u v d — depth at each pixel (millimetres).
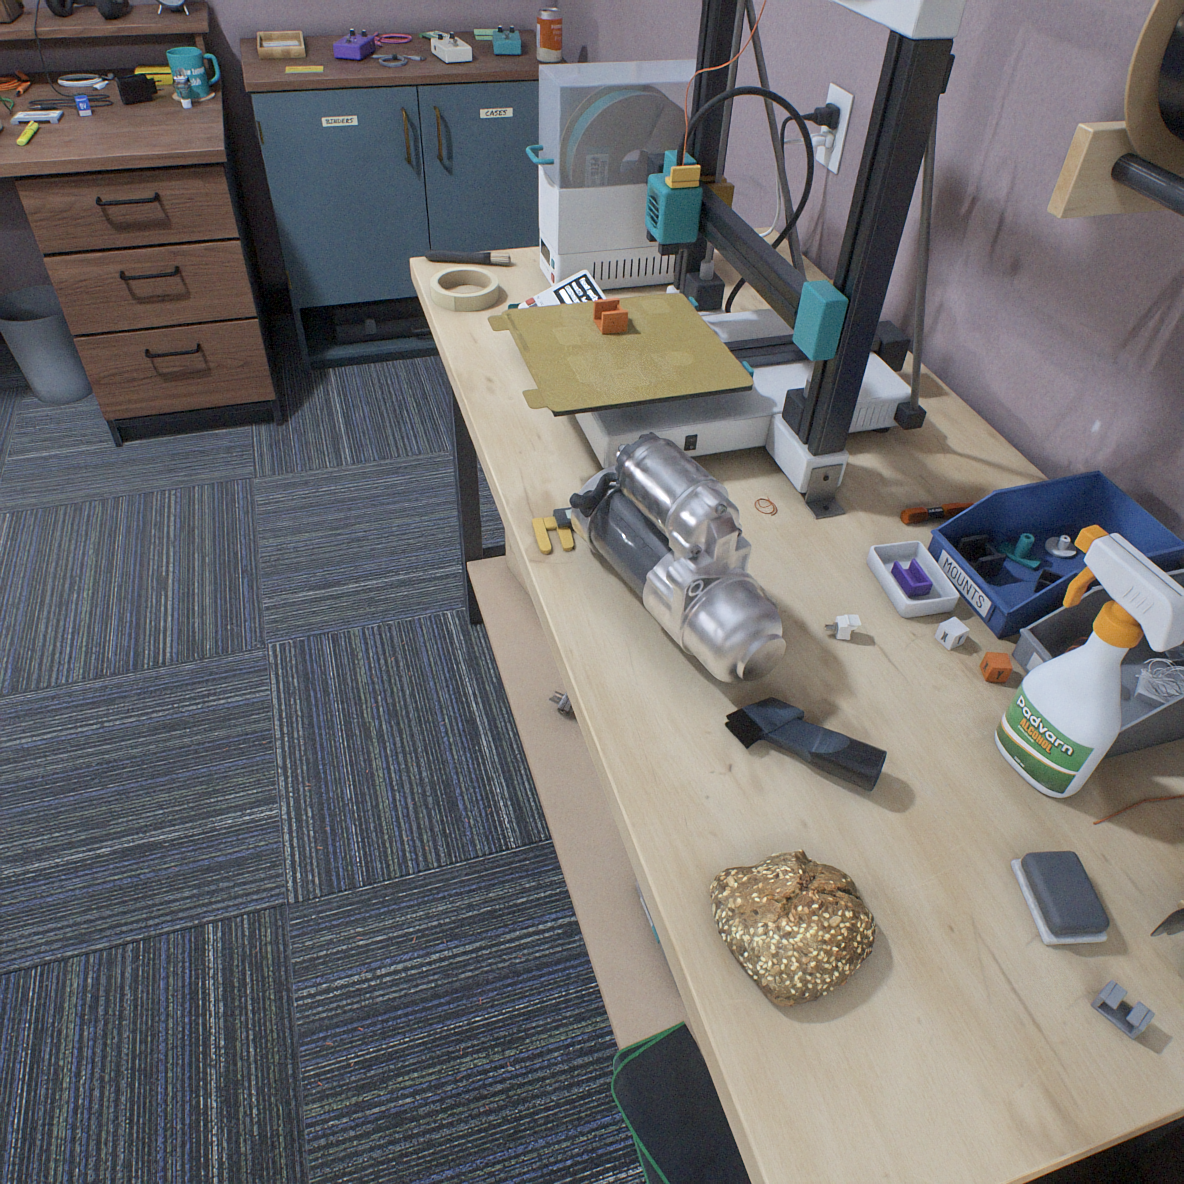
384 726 1784
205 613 1984
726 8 1038
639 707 818
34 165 1893
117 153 1934
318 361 2718
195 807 1634
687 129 1057
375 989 1414
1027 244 1090
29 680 1827
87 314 2144
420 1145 1261
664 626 849
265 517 2227
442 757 1737
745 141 1705
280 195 2341
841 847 724
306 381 2686
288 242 2426
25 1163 1221
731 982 641
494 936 1485
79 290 2104
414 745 1754
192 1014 1374
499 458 1084
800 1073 599
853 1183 554
